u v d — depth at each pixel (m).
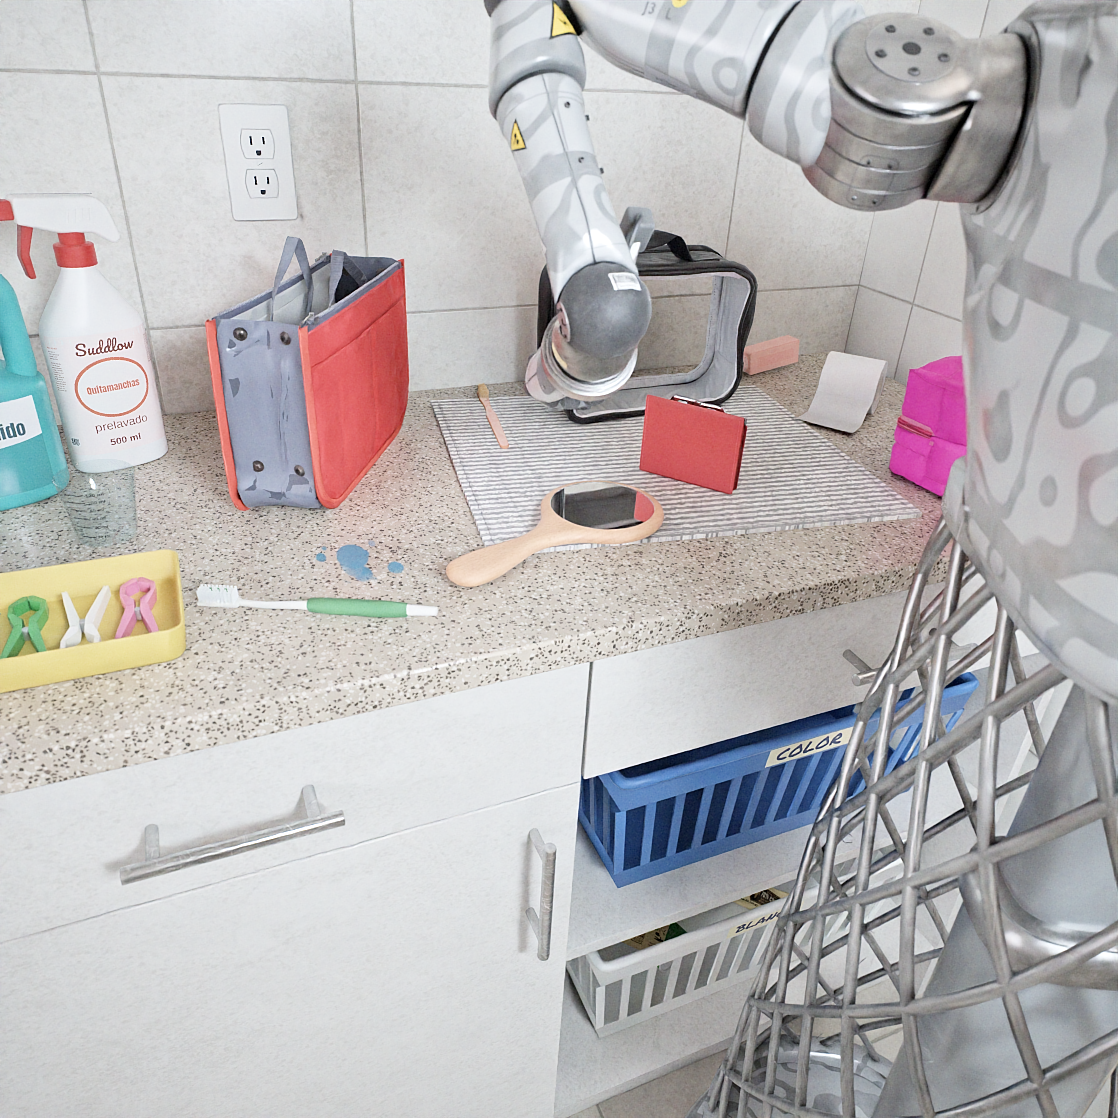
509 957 0.874
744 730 0.845
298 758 0.646
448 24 0.939
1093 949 0.461
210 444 0.950
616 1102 1.236
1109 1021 0.556
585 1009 1.230
